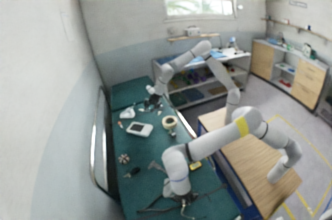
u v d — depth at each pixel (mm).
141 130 1048
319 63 1151
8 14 195
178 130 1024
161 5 1650
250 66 2785
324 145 948
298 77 1599
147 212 578
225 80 914
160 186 694
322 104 1191
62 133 569
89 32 1575
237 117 458
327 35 832
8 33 227
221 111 1260
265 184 620
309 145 1090
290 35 1747
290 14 1471
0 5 129
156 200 629
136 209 596
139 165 828
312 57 1262
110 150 1349
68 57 850
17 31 279
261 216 481
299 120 1475
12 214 121
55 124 527
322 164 785
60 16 721
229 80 918
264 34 2388
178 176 409
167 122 1115
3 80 230
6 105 240
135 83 1827
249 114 409
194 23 1932
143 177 755
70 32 929
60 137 539
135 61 2030
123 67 2023
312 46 1313
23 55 340
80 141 747
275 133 434
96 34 1626
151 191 676
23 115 319
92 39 1645
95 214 534
